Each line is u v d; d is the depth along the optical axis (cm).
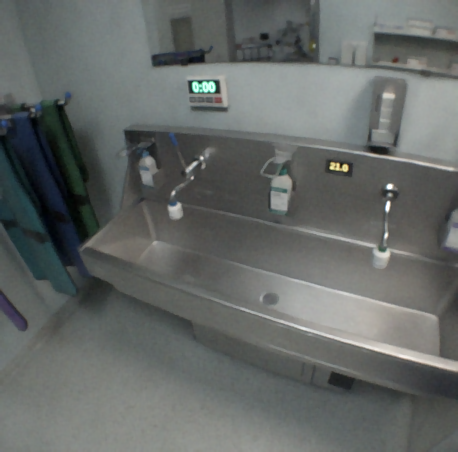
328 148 101.9
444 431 95.5
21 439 141.7
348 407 149.9
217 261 154.8
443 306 110.3
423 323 112.9
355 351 84.2
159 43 112.1
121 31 116.3
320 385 149.3
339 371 101.8
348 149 99.8
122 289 141.0
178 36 107.1
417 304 116.6
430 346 104.3
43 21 129.3
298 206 121.6
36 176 131.3
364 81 89.7
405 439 130.7
